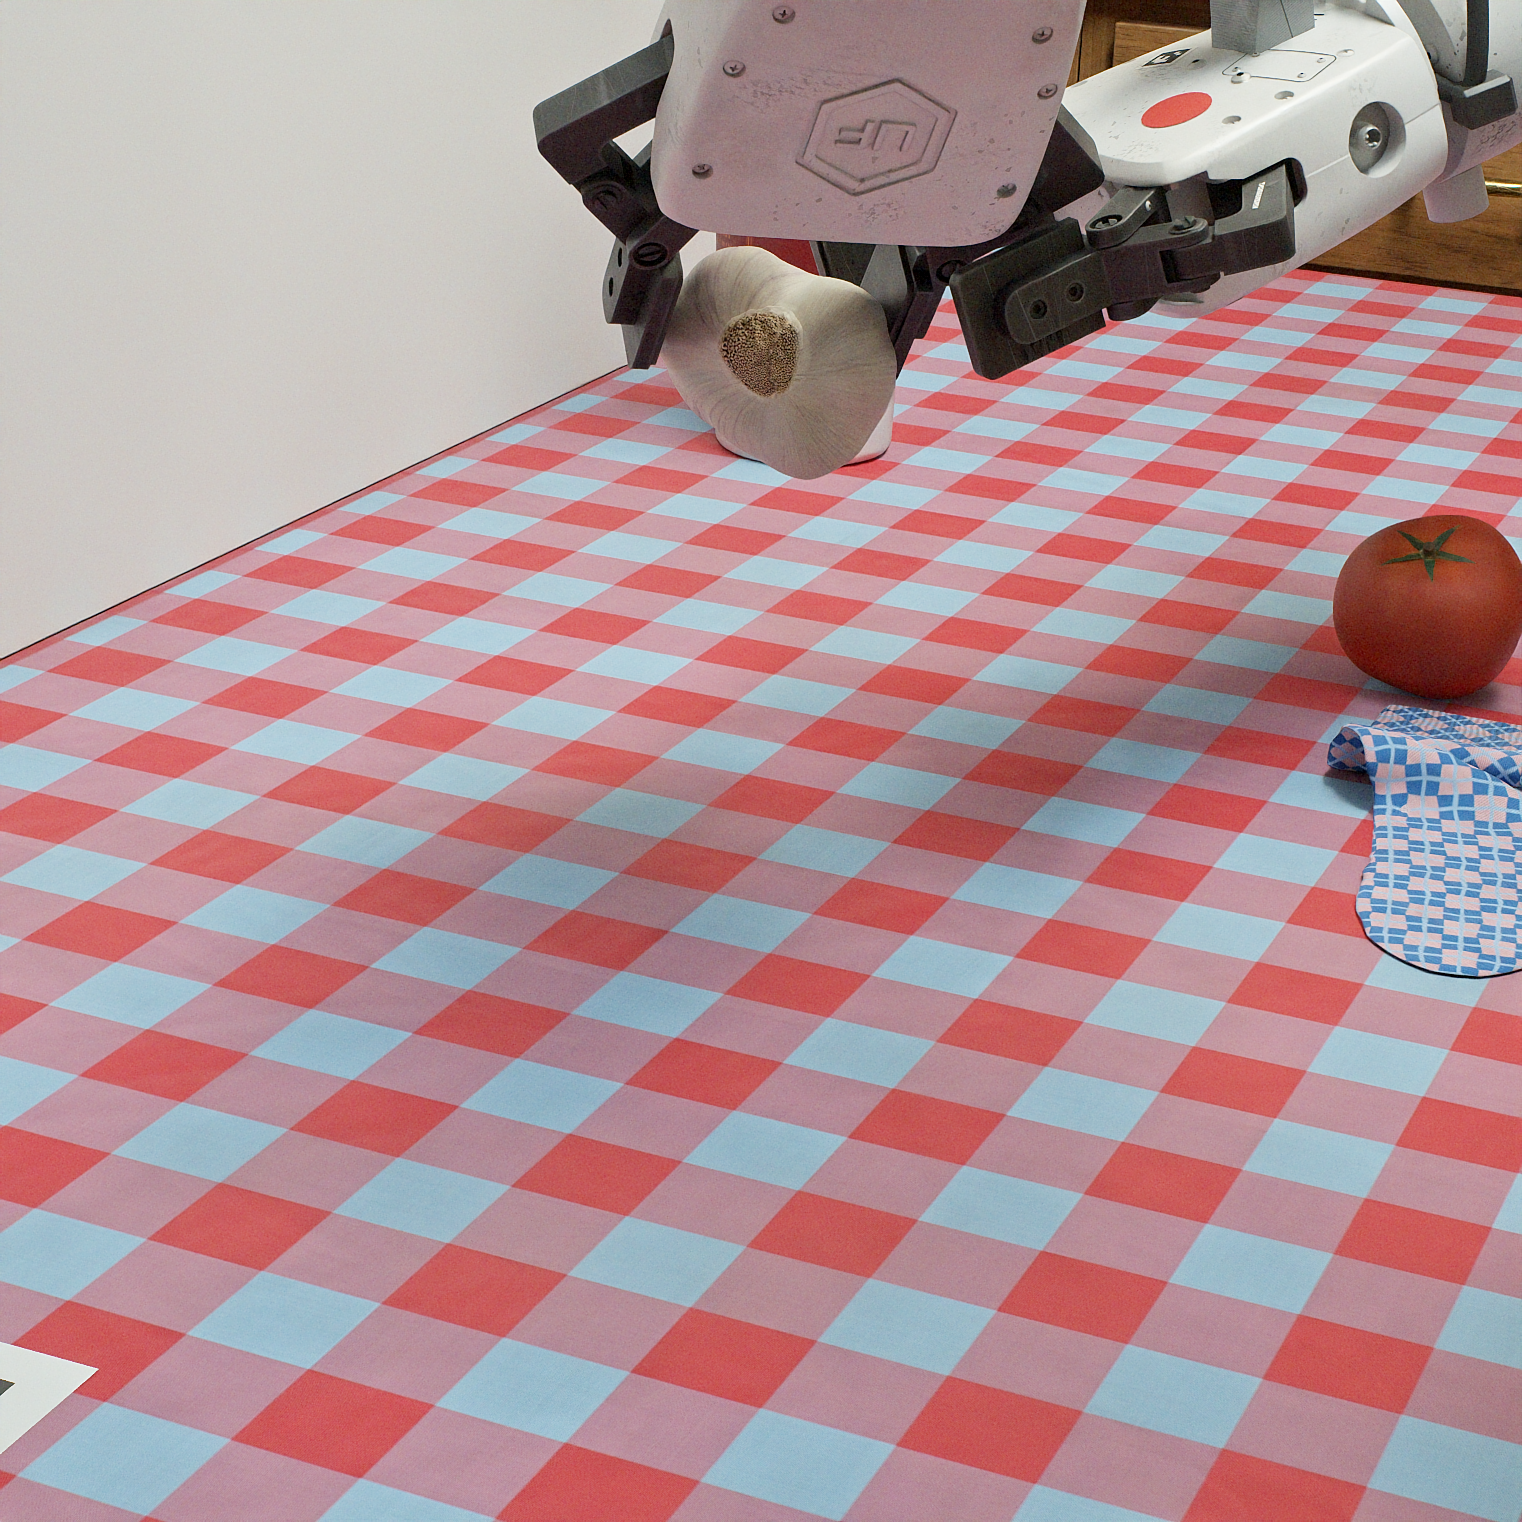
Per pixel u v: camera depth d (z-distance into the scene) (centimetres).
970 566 121.6
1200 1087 81.5
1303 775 102.4
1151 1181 76.7
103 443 110.7
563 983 85.7
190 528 116.7
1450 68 93.9
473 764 100.4
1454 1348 70.2
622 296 88.8
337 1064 80.7
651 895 91.4
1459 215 98.6
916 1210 74.9
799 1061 81.9
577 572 118.9
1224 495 132.0
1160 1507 64.0
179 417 114.7
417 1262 71.8
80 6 105.0
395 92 124.5
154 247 111.4
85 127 106.4
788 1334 69.6
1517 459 139.1
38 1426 65.1
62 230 106.3
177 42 110.4
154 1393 66.4
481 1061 81.2
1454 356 156.4
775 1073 81.2
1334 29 93.5
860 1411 66.9
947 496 130.2
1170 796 100.2
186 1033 82.0
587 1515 63.0
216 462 117.5
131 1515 62.4
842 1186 75.9
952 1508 63.7
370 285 125.4
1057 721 106.1
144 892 90.2
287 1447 64.8
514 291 136.6
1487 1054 83.9
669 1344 69.0
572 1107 79.1
